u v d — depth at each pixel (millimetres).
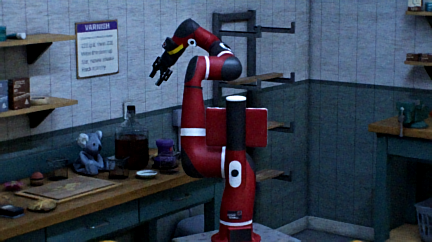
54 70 4431
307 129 6349
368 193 6147
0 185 4182
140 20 4881
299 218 6386
